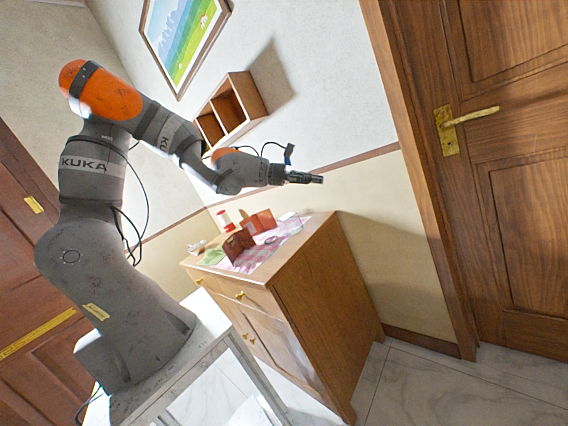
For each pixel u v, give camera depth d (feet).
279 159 3.432
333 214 3.102
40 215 3.979
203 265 3.530
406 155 2.236
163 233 5.359
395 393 3.061
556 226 2.065
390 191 2.550
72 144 1.695
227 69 3.197
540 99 1.750
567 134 1.752
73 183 1.685
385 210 2.710
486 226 2.416
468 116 1.908
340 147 2.674
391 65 1.952
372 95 2.179
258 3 2.444
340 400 2.794
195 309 2.471
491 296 2.747
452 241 2.620
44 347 3.863
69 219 1.818
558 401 2.377
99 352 1.772
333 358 2.790
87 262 1.579
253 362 2.037
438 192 2.449
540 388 2.517
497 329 2.910
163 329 1.908
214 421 3.839
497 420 2.441
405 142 2.183
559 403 2.362
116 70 5.063
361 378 3.422
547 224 2.098
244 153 2.157
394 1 1.996
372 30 1.916
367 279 3.514
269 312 2.545
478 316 2.988
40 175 4.025
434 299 2.901
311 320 2.586
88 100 1.630
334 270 3.015
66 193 1.730
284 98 2.832
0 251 3.641
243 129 3.208
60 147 4.283
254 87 2.981
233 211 5.272
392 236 2.830
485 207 2.357
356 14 1.947
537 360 2.732
